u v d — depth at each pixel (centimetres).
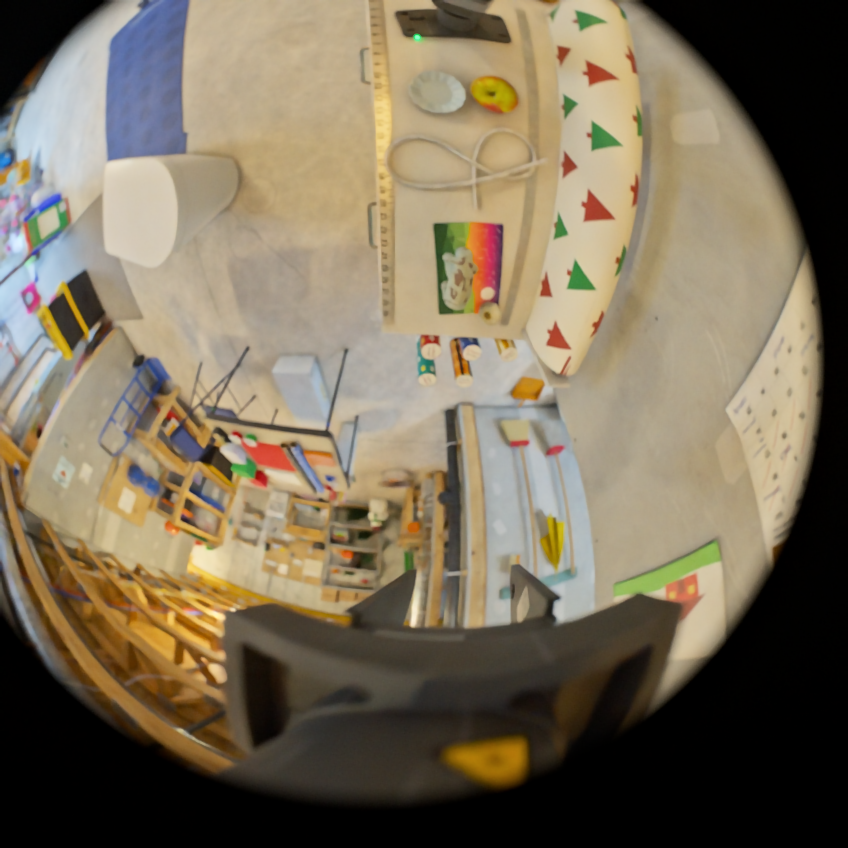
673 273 19.2
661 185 14.2
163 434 253.9
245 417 262.5
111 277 142.3
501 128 25.0
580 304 30.2
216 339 185.7
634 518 23.4
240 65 48.4
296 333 174.8
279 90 66.2
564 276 31.7
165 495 234.8
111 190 46.5
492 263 43.6
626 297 34.8
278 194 110.1
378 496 393.5
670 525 13.0
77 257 119.1
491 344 164.8
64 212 72.0
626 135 9.4
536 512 135.8
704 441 11.5
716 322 10.2
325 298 154.1
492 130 25.8
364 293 149.6
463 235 40.8
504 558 116.5
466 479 159.4
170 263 137.8
